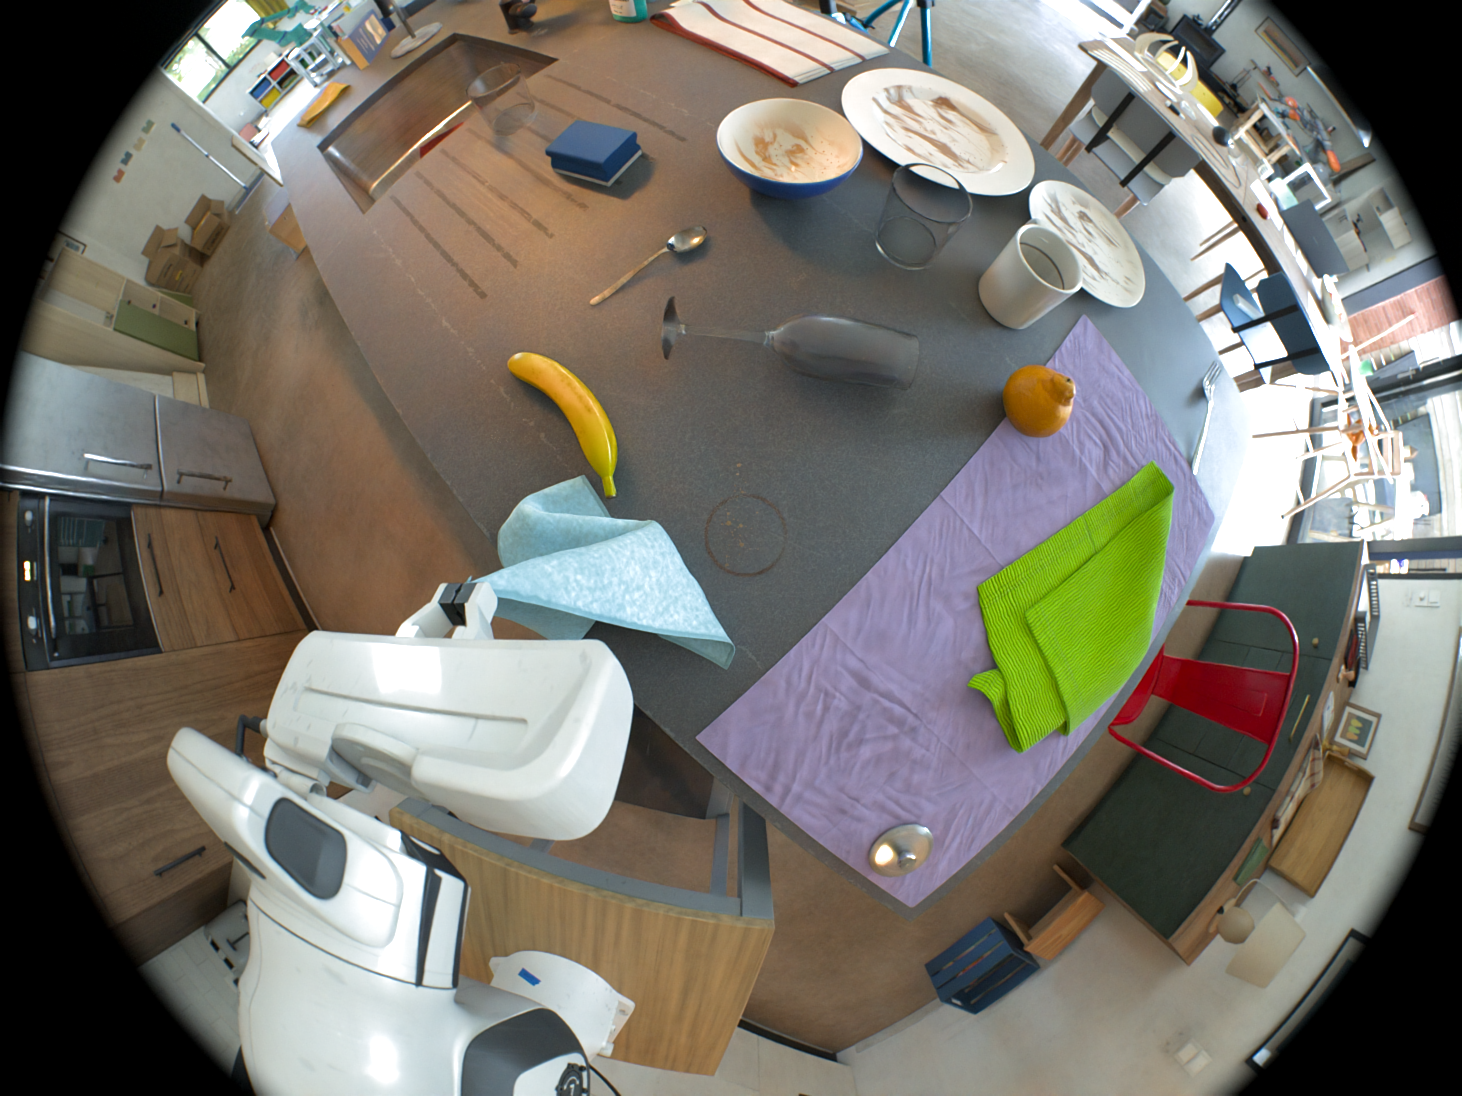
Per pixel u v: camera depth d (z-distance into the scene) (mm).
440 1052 59
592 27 440
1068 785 1285
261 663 883
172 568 658
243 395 1349
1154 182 908
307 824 69
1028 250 363
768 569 408
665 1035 349
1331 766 450
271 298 1369
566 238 421
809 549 409
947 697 403
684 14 414
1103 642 390
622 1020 341
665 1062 345
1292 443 1332
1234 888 499
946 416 413
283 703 142
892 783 400
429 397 415
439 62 502
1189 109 596
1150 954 684
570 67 435
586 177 418
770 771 401
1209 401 402
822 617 407
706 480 411
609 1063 688
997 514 409
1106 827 1102
